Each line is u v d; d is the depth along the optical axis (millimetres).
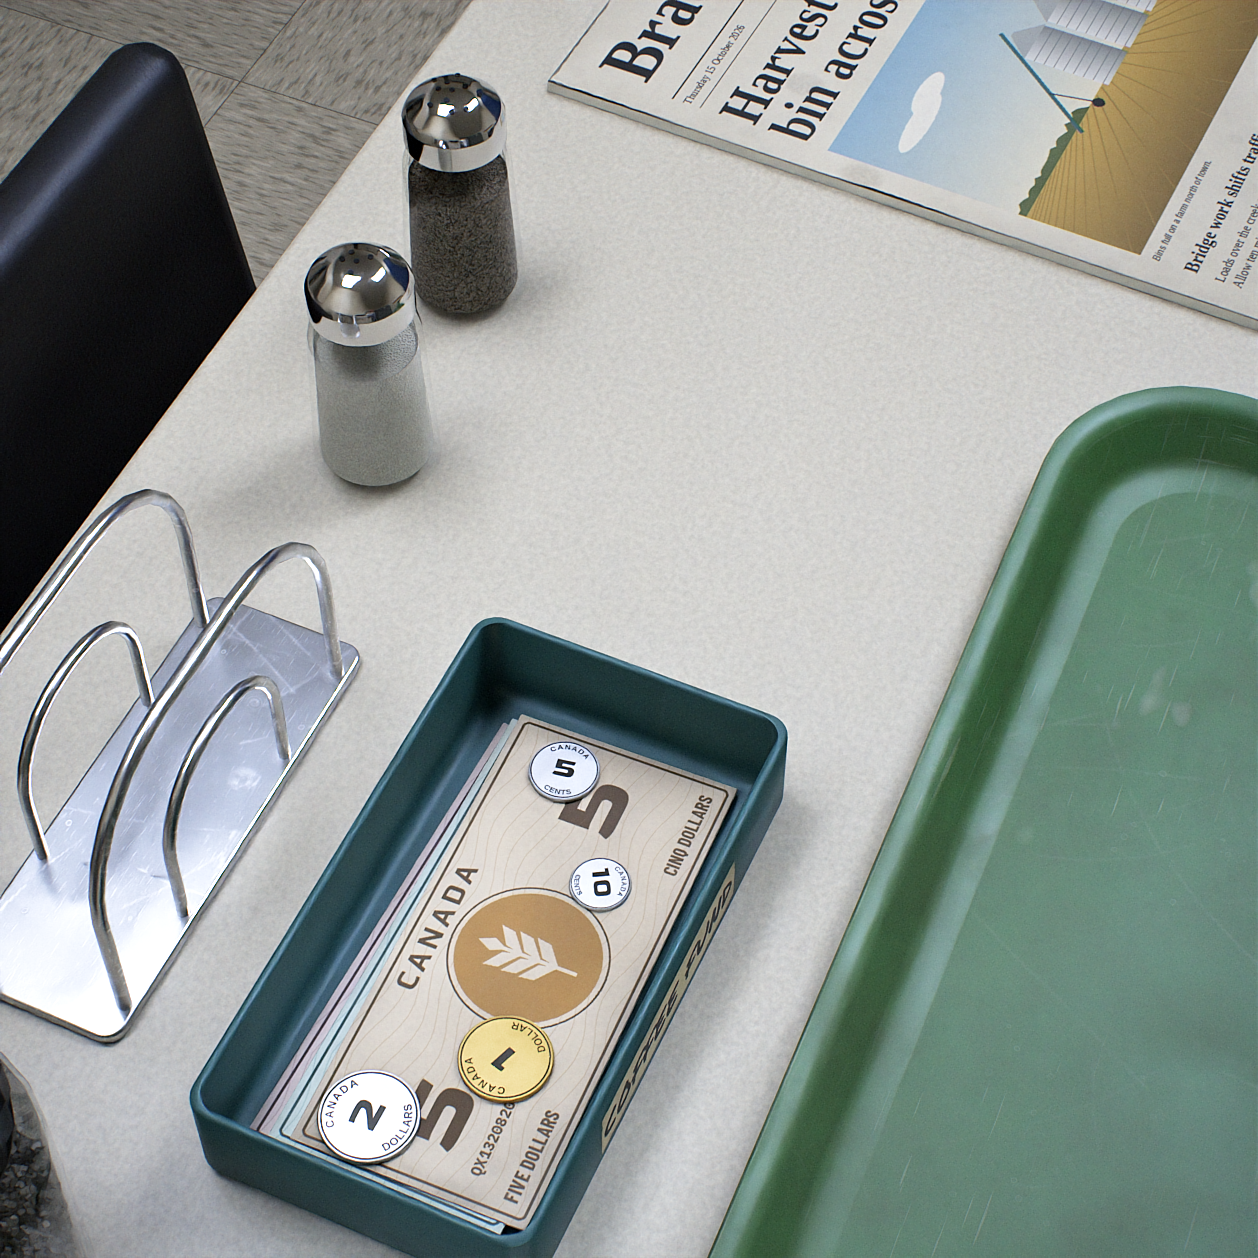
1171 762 813
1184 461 882
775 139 975
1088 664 835
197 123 951
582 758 809
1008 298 934
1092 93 989
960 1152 736
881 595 856
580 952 771
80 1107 748
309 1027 760
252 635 842
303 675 832
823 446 893
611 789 804
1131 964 771
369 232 954
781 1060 757
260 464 889
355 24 2139
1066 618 845
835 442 894
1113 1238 721
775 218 957
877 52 1003
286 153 2050
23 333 886
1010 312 930
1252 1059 753
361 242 831
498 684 828
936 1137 739
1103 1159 735
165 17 2145
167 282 955
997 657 818
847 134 976
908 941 772
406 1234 708
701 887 751
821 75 995
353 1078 745
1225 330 925
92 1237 725
